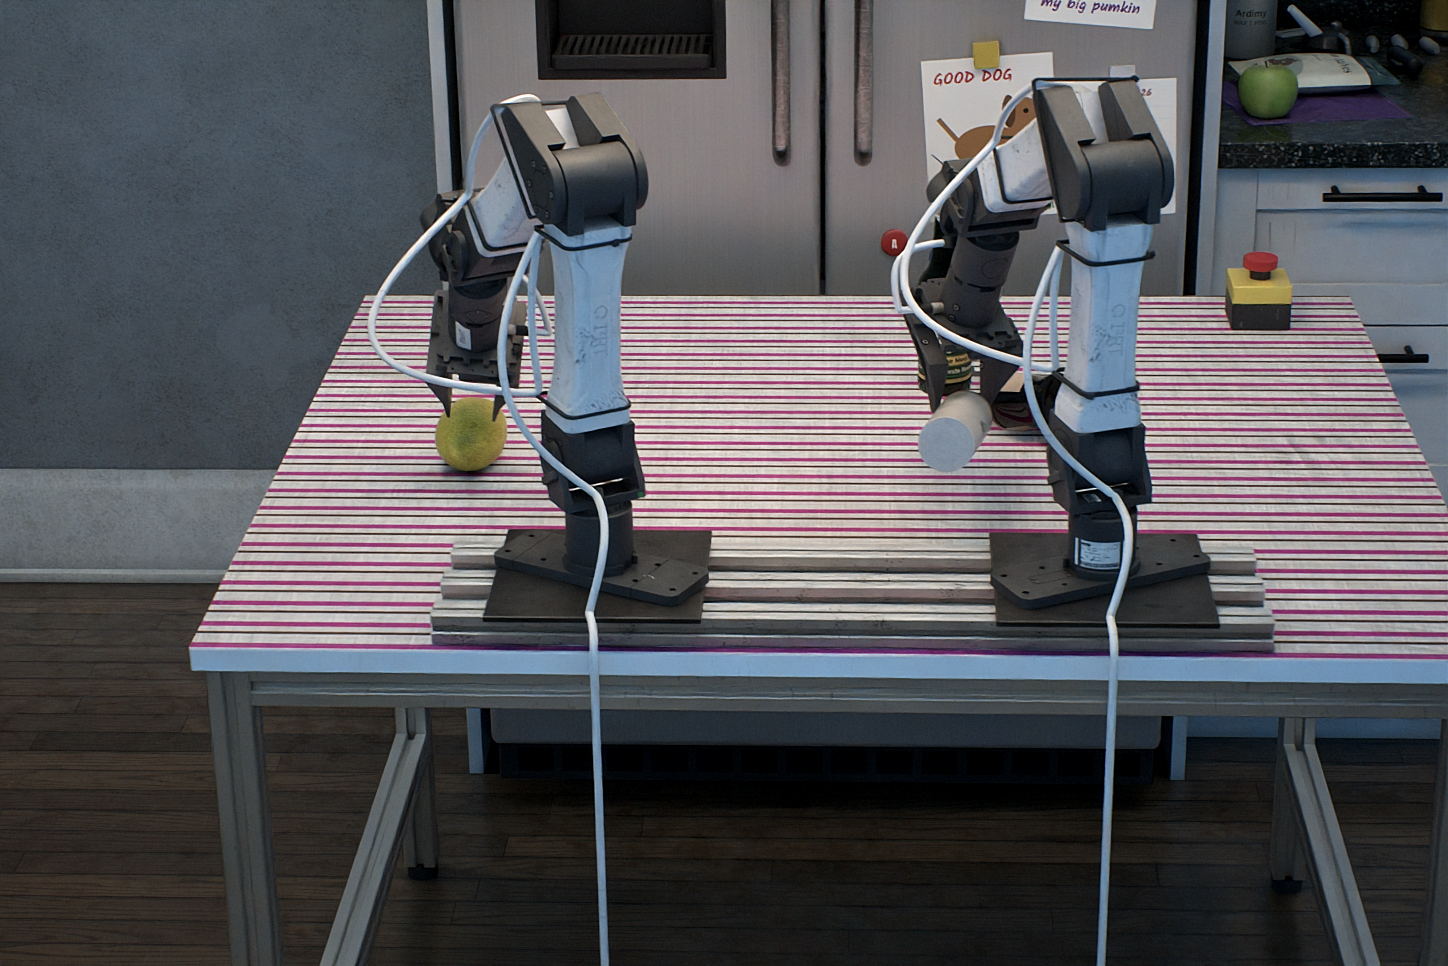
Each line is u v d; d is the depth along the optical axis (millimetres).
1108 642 2560
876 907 3689
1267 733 4091
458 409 2956
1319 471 2935
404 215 4420
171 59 4345
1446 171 3665
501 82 3550
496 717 3897
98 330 4524
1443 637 2575
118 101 4375
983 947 3595
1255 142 3641
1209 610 2553
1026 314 3395
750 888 3738
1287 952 3570
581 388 2565
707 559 2677
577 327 2539
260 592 2716
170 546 4644
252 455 4592
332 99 4355
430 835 3746
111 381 4556
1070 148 2456
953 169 2793
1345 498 2870
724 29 3506
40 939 3658
